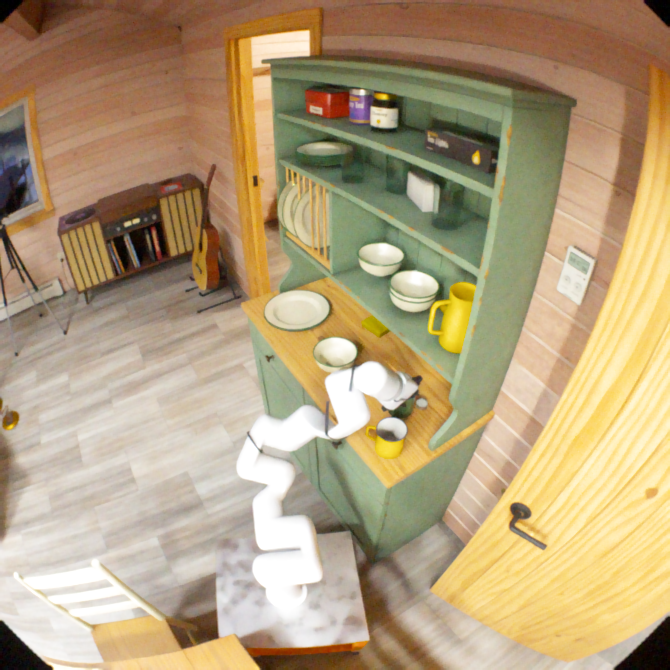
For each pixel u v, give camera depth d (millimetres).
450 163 834
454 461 1355
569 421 677
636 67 476
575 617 866
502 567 1043
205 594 1502
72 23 2010
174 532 1751
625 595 668
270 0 1457
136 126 3027
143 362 2699
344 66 877
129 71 2677
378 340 1559
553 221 863
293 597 1004
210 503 1903
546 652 1086
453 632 1337
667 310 451
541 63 687
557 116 671
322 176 1267
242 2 1671
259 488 1988
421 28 921
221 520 1830
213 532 1773
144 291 3381
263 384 1975
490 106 630
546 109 641
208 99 2602
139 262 3438
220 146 2690
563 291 882
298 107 1361
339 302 1745
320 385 1386
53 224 3027
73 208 3079
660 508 546
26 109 2323
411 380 1067
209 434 2250
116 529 1714
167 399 2445
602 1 425
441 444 1179
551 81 692
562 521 783
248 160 2497
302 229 1463
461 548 1690
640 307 489
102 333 2942
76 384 2506
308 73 1060
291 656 1277
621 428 588
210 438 2228
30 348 2786
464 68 881
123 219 3036
